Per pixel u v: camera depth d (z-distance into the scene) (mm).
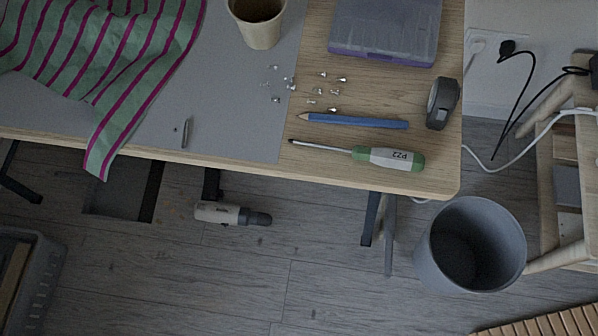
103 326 1345
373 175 662
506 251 1214
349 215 1463
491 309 1346
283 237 1439
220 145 684
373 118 691
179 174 1526
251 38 716
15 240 1444
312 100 705
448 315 1342
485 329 1304
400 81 723
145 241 1441
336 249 1422
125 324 1346
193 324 1343
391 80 724
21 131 699
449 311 1346
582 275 1380
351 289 1375
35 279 1281
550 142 1397
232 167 680
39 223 1469
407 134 687
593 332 1291
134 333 1336
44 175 1532
